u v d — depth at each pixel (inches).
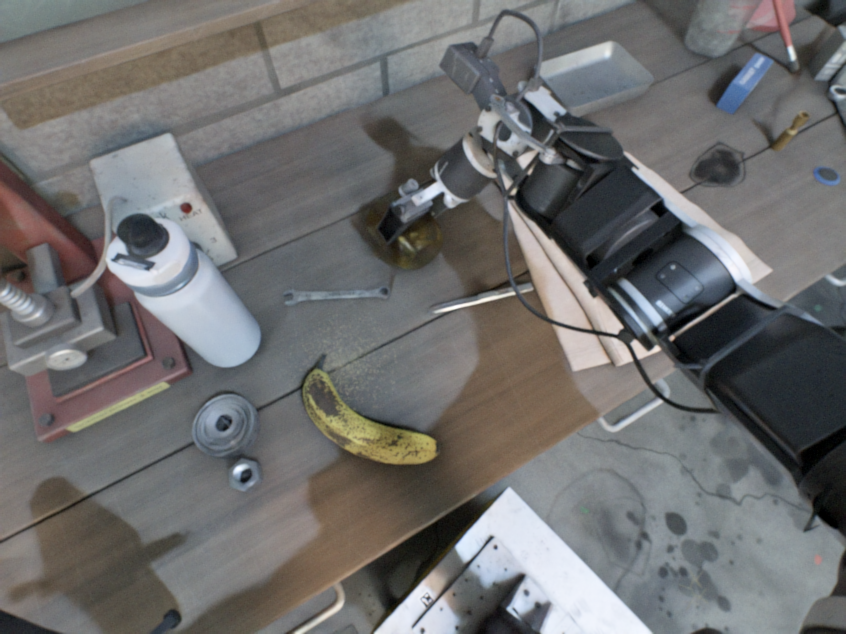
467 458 20.04
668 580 47.08
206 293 16.89
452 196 19.66
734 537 48.89
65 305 18.28
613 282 13.70
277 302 23.56
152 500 19.26
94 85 22.59
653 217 13.57
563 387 21.51
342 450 20.19
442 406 21.09
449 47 16.68
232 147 29.04
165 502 19.22
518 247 25.13
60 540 18.57
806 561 47.87
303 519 18.93
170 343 21.74
